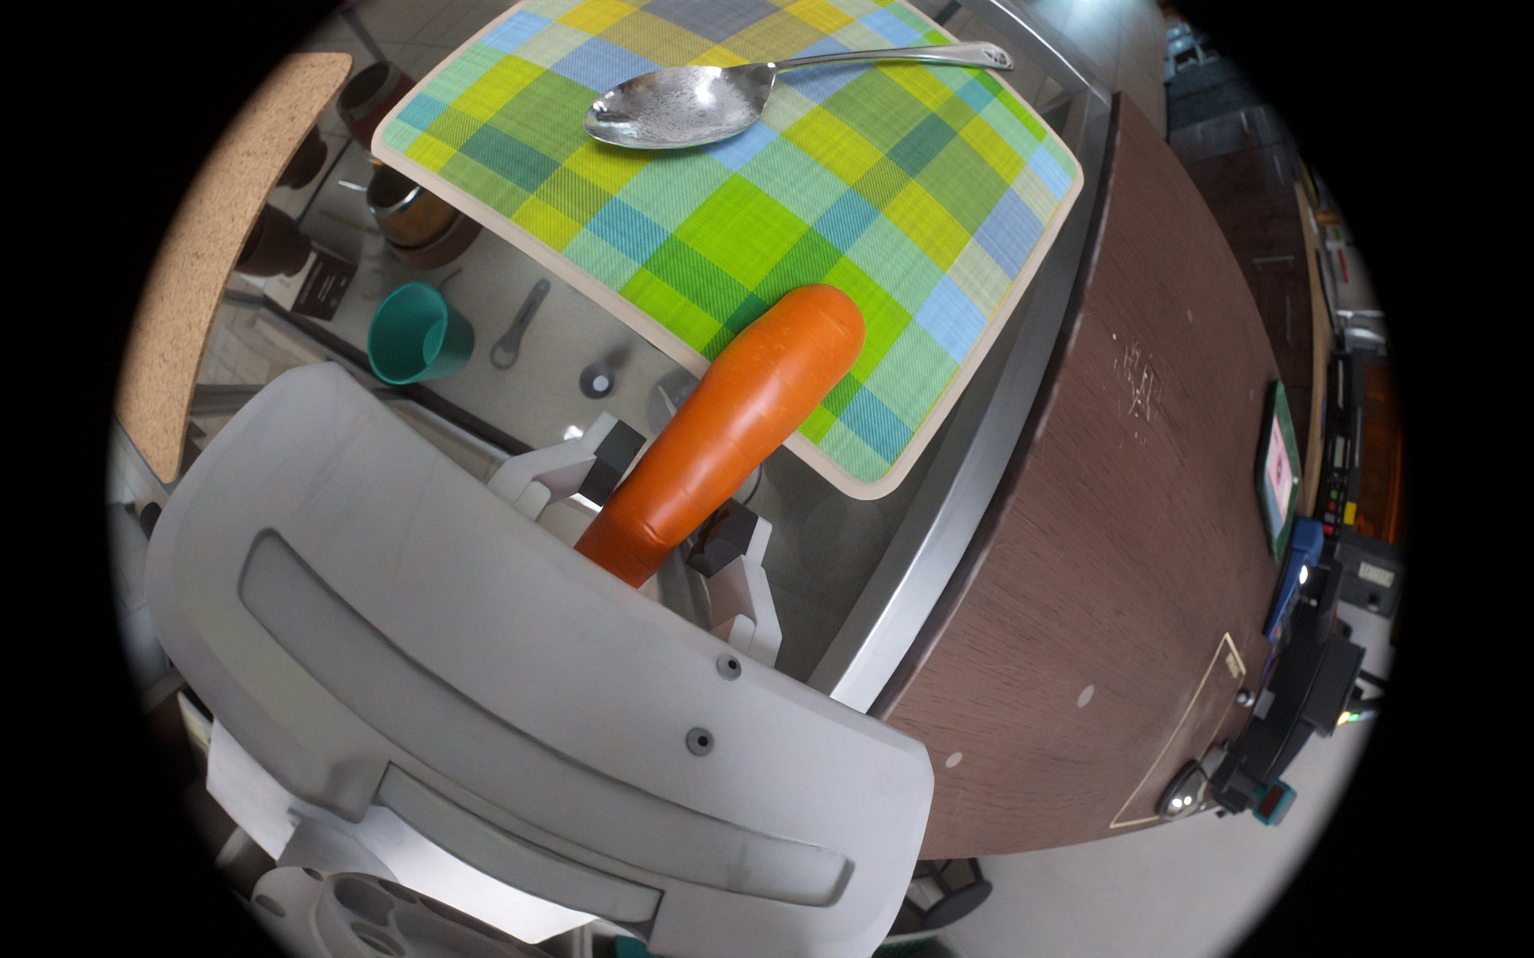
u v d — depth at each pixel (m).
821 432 0.153
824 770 0.098
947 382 0.160
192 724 0.428
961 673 0.189
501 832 0.052
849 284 0.146
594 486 0.126
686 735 0.086
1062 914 0.879
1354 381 0.390
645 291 0.134
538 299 0.599
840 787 0.098
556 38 0.101
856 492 0.160
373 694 0.056
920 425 0.160
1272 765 0.346
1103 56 1.093
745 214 0.135
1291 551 0.319
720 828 0.081
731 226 0.135
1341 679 0.271
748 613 0.123
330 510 0.062
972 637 0.186
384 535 0.068
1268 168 0.591
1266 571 0.303
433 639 0.066
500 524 0.084
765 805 0.086
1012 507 0.179
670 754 0.082
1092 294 0.172
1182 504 0.216
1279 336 0.595
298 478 0.059
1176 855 0.676
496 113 0.106
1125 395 0.186
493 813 0.057
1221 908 0.404
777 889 0.078
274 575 0.050
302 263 0.281
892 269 0.148
